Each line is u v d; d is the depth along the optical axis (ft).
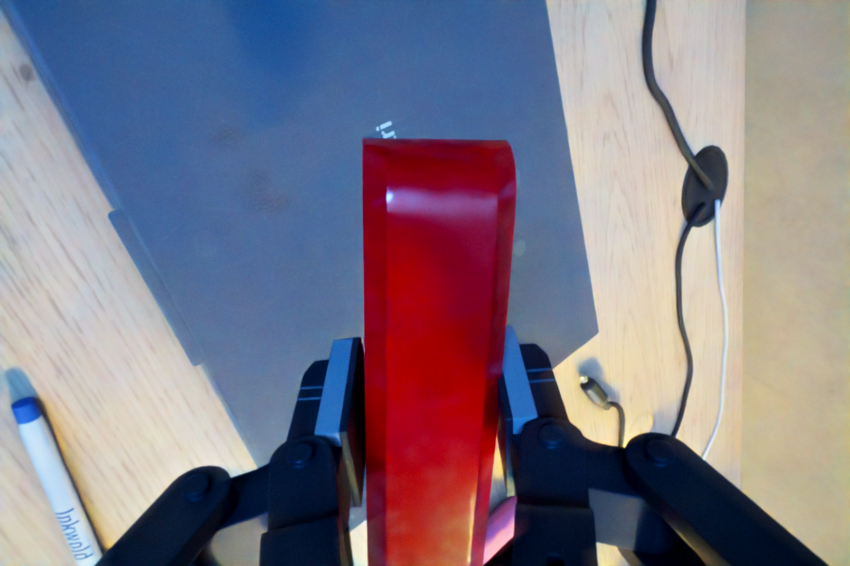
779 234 1.779
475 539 0.491
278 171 0.813
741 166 1.690
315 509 0.343
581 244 1.230
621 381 1.595
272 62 0.773
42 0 0.619
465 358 0.414
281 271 0.852
